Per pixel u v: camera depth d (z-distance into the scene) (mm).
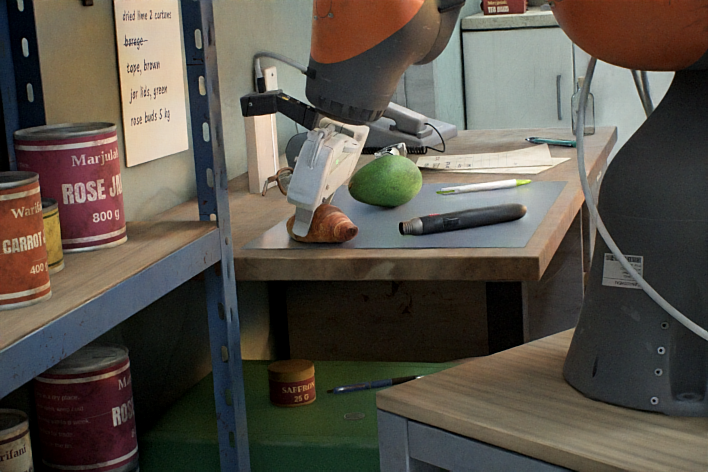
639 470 1022
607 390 1172
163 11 1909
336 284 2297
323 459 1650
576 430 1115
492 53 3995
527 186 1912
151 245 1362
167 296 1925
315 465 1655
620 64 1146
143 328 1846
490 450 1145
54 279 1236
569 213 1756
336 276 1545
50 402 1408
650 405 1143
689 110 1177
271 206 1890
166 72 1917
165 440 1702
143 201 1850
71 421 1405
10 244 1124
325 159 1516
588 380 1194
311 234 1604
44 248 1157
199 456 1694
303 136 2085
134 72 1815
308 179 1520
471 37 4002
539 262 1483
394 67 1540
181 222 1477
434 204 1819
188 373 1997
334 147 1529
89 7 1699
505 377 1266
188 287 1999
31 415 1550
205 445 1688
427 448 1208
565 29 1149
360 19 1498
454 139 2453
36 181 1145
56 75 1615
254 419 1750
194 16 1438
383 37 1509
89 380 1400
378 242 1598
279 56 1556
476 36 3997
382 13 1496
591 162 2094
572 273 2188
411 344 2284
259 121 2005
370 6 1492
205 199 1477
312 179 1519
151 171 1876
